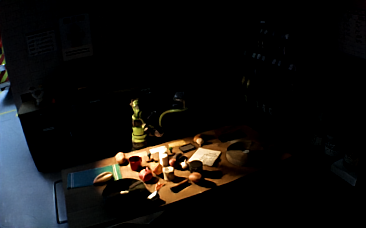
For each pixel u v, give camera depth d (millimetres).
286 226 2310
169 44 4069
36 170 3413
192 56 4268
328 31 3062
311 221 2306
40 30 3217
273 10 3901
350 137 2776
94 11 3451
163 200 1656
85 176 1915
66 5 3259
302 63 3195
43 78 3472
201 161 1876
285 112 3641
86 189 1780
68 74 3609
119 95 3498
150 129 1852
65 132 3334
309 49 3465
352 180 2635
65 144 3386
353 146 2630
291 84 3401
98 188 1789
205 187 1742
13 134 4492
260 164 1912
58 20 3286
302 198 2620
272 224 2286
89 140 3917
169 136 4054
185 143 2263
